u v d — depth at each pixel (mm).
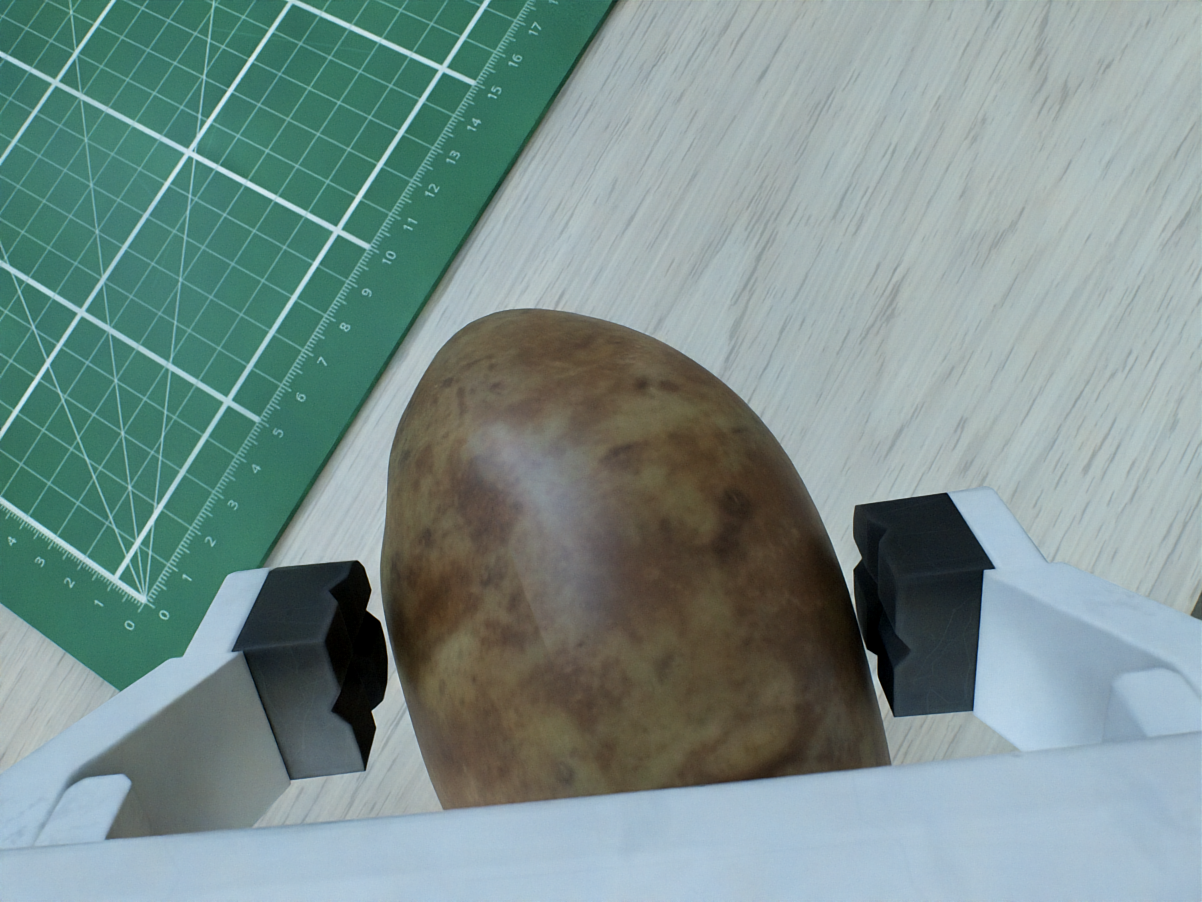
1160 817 57
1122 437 212
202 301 250
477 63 253
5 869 65
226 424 241
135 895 61
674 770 92
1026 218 226
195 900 60
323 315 244
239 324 247
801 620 98
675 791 65
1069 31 234
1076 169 227
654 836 61
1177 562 205
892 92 238
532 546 100
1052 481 212
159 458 242
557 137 248
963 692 101
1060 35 234
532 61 251
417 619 111
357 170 251
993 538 98
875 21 242
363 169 251
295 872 62
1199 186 221
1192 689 75
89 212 261
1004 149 230
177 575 234
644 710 93
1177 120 226
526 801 98
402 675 116
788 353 227
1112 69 231
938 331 223
